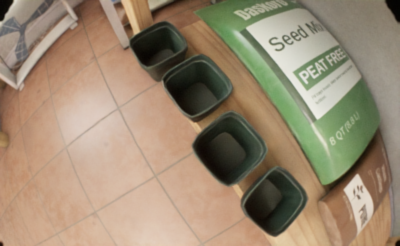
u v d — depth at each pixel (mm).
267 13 364
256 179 398
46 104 645
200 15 422
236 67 452
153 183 588
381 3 165
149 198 578
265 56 353
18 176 573
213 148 407
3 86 659
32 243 500
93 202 569
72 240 531
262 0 390
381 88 393
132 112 635
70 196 570
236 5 408
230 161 402
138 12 347
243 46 372
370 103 326
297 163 404
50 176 582
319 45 349
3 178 562
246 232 555
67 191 574
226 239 551
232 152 406
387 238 323
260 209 380
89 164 597
